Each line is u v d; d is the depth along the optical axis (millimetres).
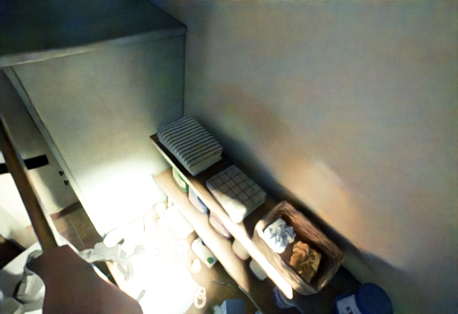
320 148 705
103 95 868
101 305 205
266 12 647
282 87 713
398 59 476
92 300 198
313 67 615
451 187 501
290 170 839
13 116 1541
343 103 596
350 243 776
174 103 1148
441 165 498
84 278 203
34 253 1000
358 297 646
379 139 569
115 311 253
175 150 972
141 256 1421
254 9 671
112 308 244
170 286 1340
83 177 1045
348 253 801
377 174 609
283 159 842
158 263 1411
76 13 830
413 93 481
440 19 409
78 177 1026
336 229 796
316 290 670
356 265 798
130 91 936
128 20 861
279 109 758
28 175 284
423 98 472
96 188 1144
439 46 424
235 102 904
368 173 626
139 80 933
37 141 1750
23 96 699
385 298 647
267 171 937
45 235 231
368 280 786
